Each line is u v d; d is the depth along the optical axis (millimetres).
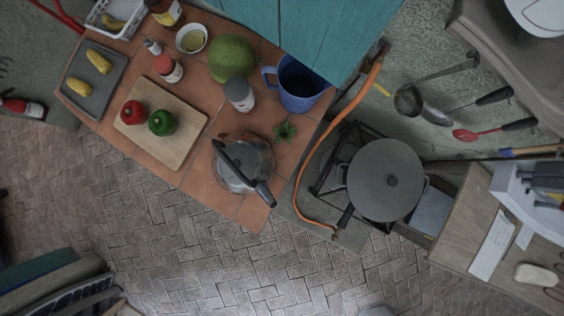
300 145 788
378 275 1612
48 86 1099
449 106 609
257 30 392
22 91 920
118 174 1639
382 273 1612
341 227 1013
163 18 698
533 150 374
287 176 783
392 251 1619
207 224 1626
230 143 672
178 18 748
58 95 796
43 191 1625
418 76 577
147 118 747
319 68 377
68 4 937
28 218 1609
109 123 790
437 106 652
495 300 1586
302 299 1603
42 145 1648
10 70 845
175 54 801
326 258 1617
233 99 597
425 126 818
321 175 1139
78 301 1065
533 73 129
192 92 795
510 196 546
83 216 1620
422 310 1598
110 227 1622
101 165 1640
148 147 764
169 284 1603
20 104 877
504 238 768
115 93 795
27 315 832
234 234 1624
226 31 805
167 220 1626
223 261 1615
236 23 827
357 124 963
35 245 1597
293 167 785
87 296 1176
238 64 667
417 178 817
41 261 1176
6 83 852
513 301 1584
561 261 765
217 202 779
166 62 692
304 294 1605
